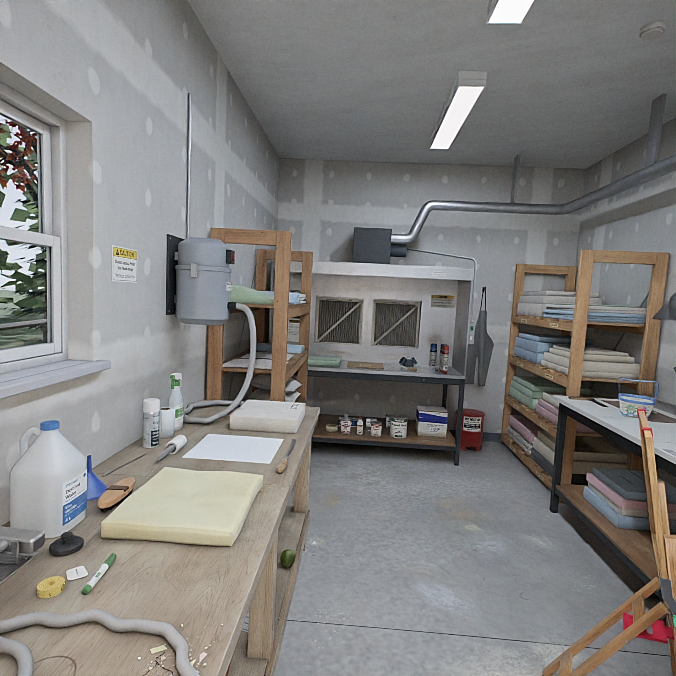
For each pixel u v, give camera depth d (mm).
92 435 1739
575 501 3193
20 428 1368
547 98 3292
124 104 1839
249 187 3820
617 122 3661
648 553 2570
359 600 2367
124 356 1938
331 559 2716
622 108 3407
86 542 1224
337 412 5260
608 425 2704
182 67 2373
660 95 3180
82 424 1671
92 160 1647
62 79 1472
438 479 4012
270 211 4703
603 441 4047
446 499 3617
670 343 3416
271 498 1532
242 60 2968
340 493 3622
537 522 3322
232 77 3209
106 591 1035
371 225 5049
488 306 5068
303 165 5025
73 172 1654
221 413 2353
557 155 4505
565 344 4323
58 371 1476
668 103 3301
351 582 2510
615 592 2563
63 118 1620
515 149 4384
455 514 3372
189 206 2506
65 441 1295
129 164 1898
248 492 1459
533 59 2786
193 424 2320
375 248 4656
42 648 871
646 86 3066
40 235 1543
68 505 1264
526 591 2520
